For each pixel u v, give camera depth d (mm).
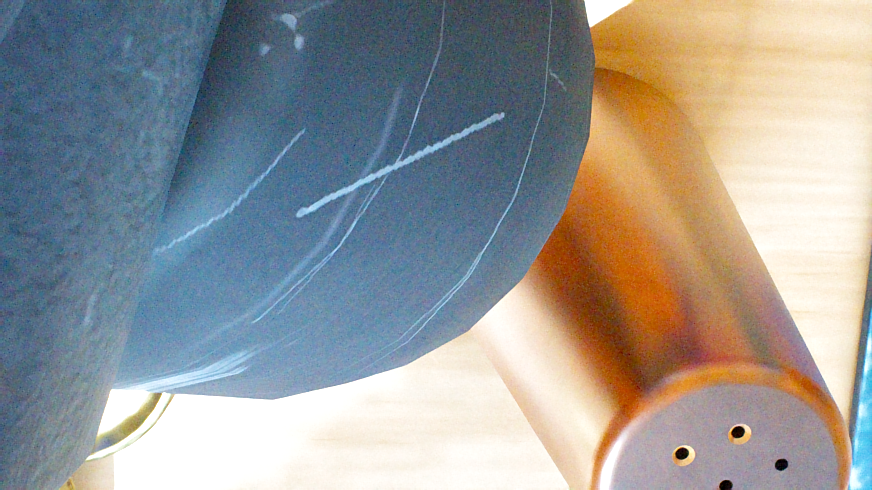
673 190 204
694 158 223
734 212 213
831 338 272
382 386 265
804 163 258
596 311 181
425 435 270
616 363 171
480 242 52
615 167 209
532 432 272
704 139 254
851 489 281
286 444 267
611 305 180
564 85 53
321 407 265
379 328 51
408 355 57
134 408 259
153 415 258
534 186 53
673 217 196
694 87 250
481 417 270
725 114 253
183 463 266
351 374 55
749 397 165
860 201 262
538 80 51
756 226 262
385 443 269
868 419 275
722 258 188
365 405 266
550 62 52
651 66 248
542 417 186
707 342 167
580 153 57
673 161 215
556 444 181
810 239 264
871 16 249
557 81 52
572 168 57
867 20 249
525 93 50
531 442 273
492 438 272
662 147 219
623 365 170
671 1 244
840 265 267
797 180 259
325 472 270
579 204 202
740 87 251
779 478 169
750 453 167
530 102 51
